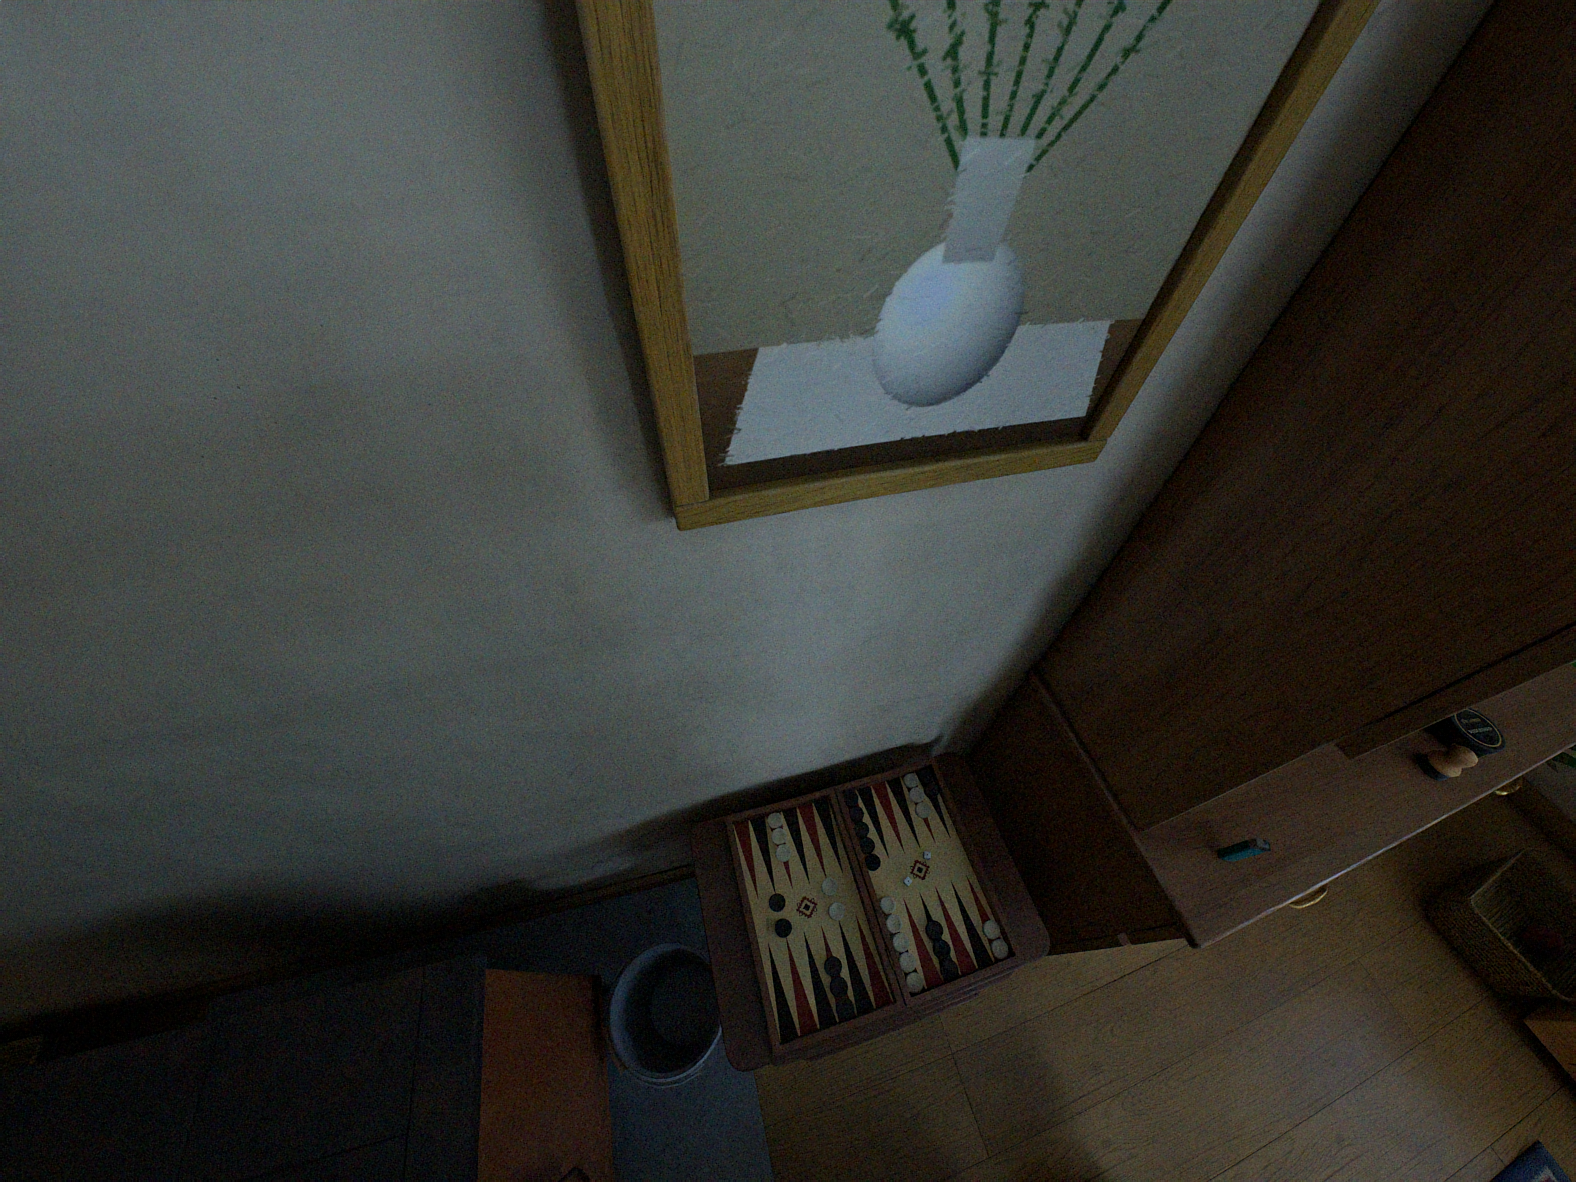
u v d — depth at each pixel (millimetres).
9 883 530
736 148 215
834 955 778
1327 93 281
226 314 223
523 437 319
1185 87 236
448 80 189
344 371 258
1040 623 757
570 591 435
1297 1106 1020
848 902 828
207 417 252
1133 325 357
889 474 403
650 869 1231
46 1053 853
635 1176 950
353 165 199
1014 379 371
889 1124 1016
